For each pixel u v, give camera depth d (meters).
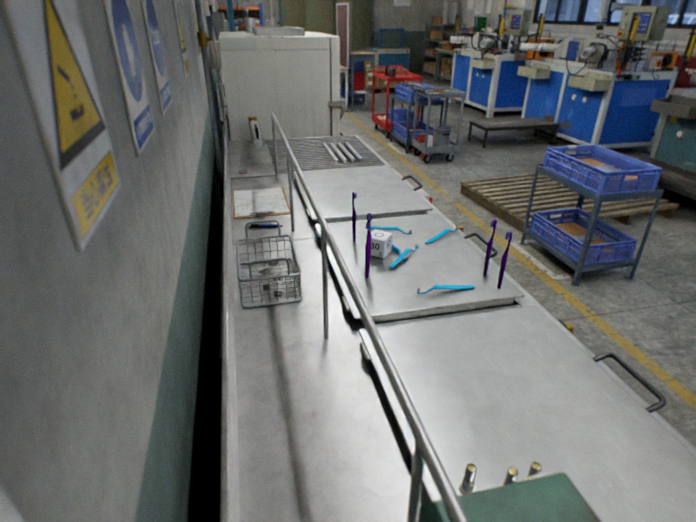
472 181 4.563
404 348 1.038
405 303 1.198
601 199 2.764
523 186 4.420
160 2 1.061
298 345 1.094
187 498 0.743
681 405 2.127
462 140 6.543
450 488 0.429
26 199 0.309
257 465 0.804
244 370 1.017
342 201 1.845
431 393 0.915
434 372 0.969
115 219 0.511
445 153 5.935
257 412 0.910
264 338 1.117
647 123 5.752
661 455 0.788
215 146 2.103
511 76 7.706
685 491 0.729
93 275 0.422
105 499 0.391
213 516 1.008
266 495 0.754
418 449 0.490
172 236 0.874
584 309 2.815
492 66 7.565
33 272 0.308
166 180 0.876
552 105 6.393
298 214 1.804
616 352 2.459
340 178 2.101
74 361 0.358
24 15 0.326
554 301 2.893
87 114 0.440
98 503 0.375
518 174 4.749
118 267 0.502
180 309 0.874
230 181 2.154
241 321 1.178
